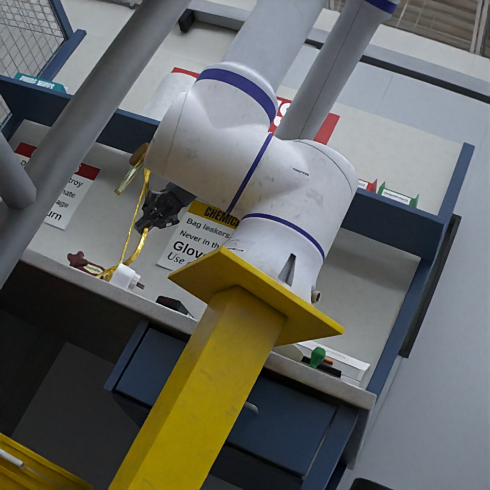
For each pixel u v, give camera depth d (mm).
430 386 2085
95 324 1776
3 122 2870
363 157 2231
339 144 2267
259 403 1387
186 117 1201
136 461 1086
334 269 2087
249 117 1226
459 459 1972
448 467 1969
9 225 397
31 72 3028
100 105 426
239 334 1140
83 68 2611
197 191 1251
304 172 1205
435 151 2193
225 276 1150
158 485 1058
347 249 2106
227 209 1256
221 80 1230
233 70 1233
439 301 2194
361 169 2213
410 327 2245
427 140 2216
